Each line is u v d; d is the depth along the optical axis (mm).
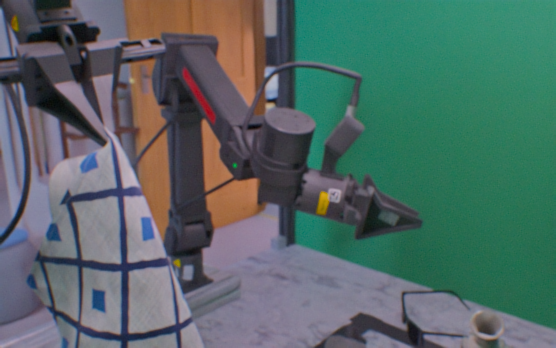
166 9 2966
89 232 429
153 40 492
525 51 867
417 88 1005
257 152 636
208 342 889
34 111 2703
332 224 1213
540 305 934
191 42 821
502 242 956
